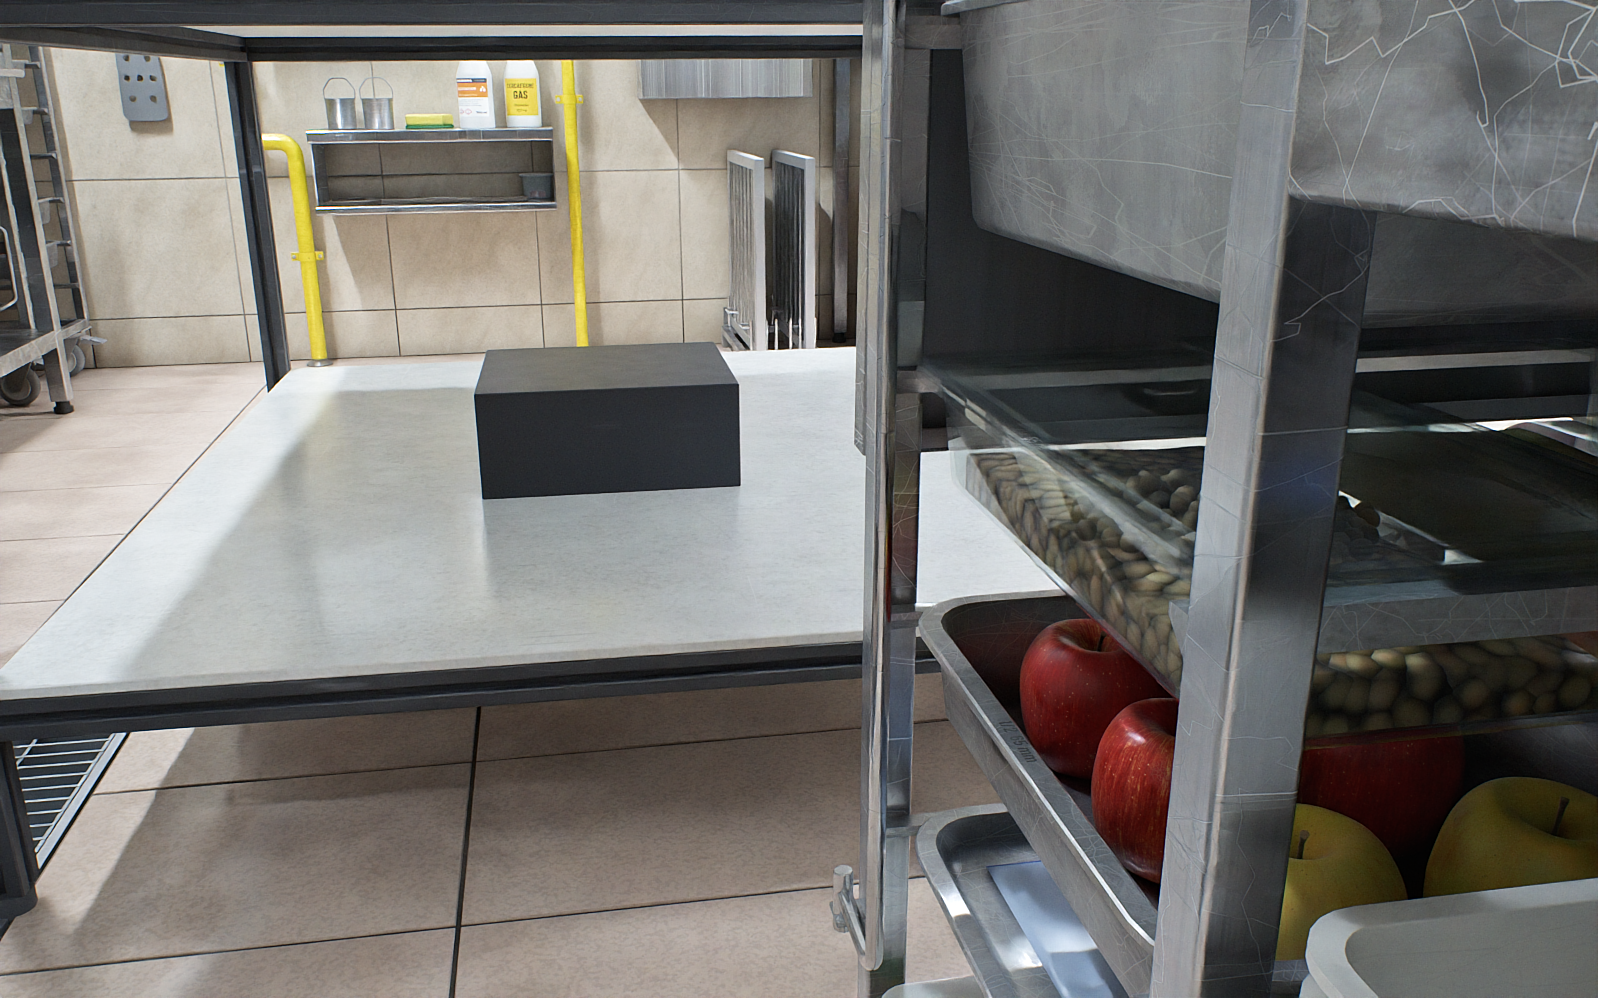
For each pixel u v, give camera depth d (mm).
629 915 1197
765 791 1406
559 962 1133
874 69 624
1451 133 229
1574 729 561
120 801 1397
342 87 3483
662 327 3828
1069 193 491
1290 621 320
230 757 1488
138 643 1222
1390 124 245
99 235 3497
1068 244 500
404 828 1341
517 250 3691
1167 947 365
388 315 3687
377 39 2246
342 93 3488
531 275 3719
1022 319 722
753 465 1782
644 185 3693
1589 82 198
